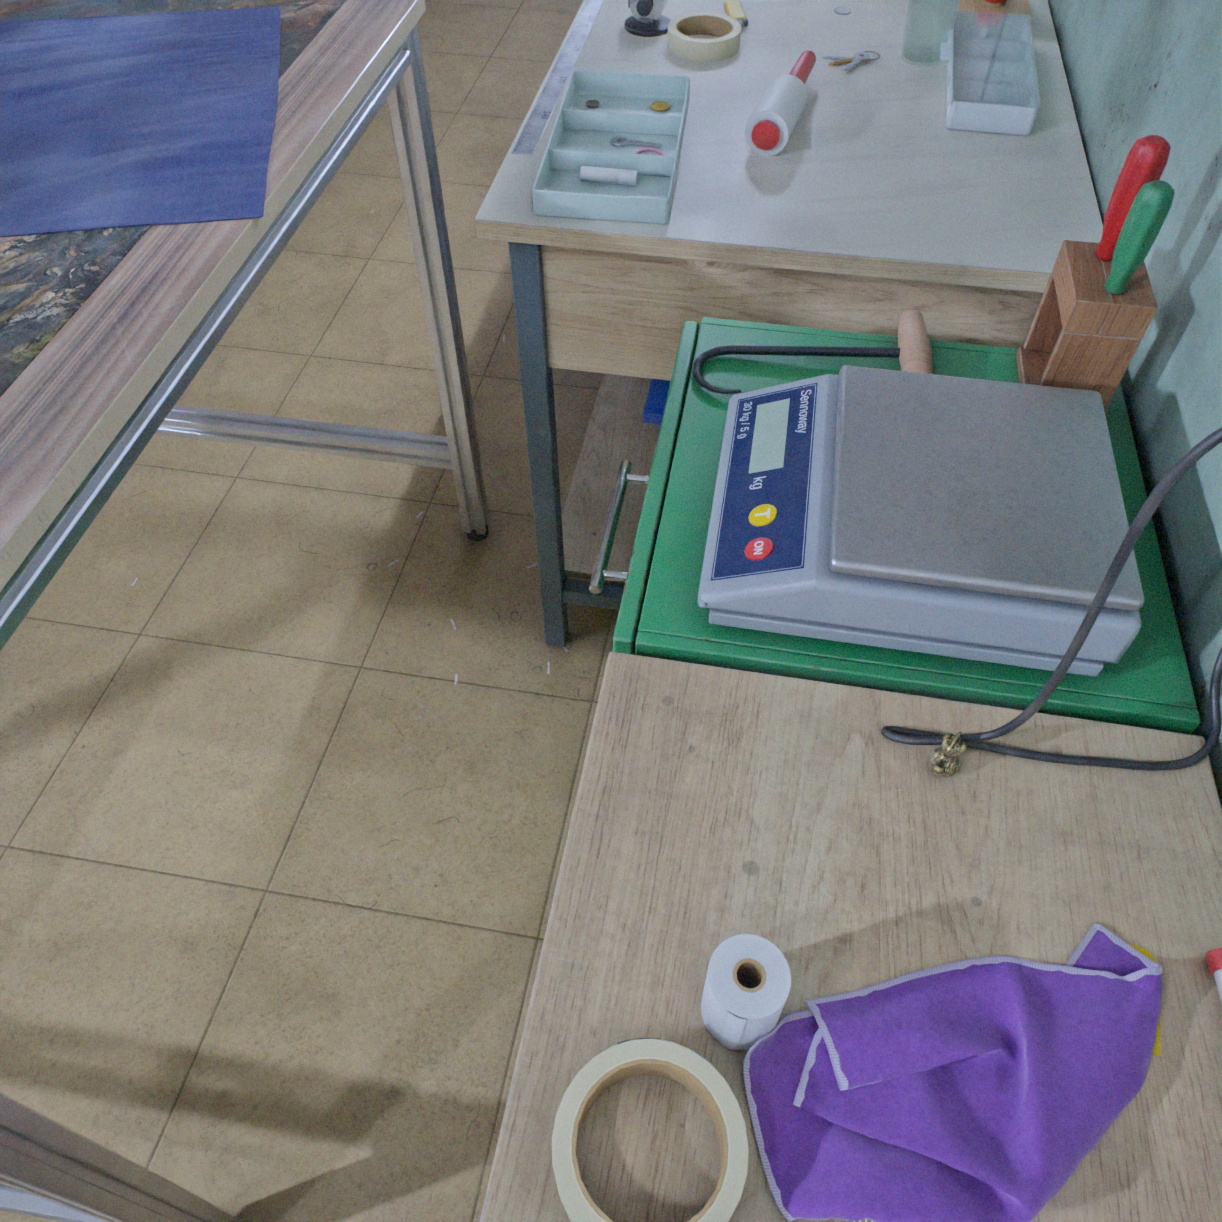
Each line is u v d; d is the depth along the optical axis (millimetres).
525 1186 511
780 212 1090
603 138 1194
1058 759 665
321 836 1478
